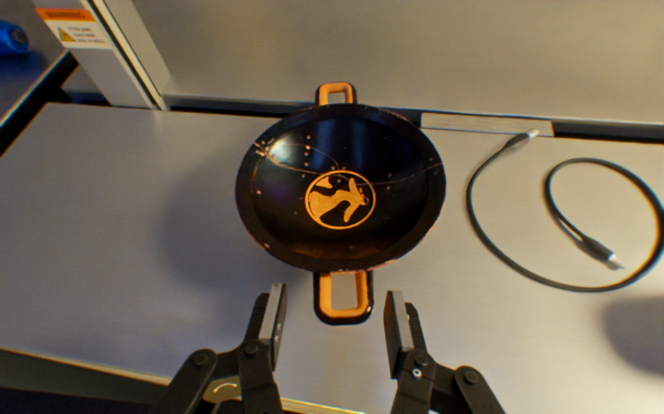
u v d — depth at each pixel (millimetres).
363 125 319
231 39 504
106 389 736
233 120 414
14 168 396
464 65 439
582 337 263
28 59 512
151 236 336
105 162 392
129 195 365
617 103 387
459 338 268
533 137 369
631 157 347
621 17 470
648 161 343
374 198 305
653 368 249
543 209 323
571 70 421
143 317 294
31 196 373
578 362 254
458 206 331
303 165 320
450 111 400
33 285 317
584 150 356
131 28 390
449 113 402
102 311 299
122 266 321
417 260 305
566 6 492
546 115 385
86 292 310
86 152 402
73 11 338
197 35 516
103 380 725
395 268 302
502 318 274
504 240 309
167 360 274
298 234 277
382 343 270
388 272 301
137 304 301
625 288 280
